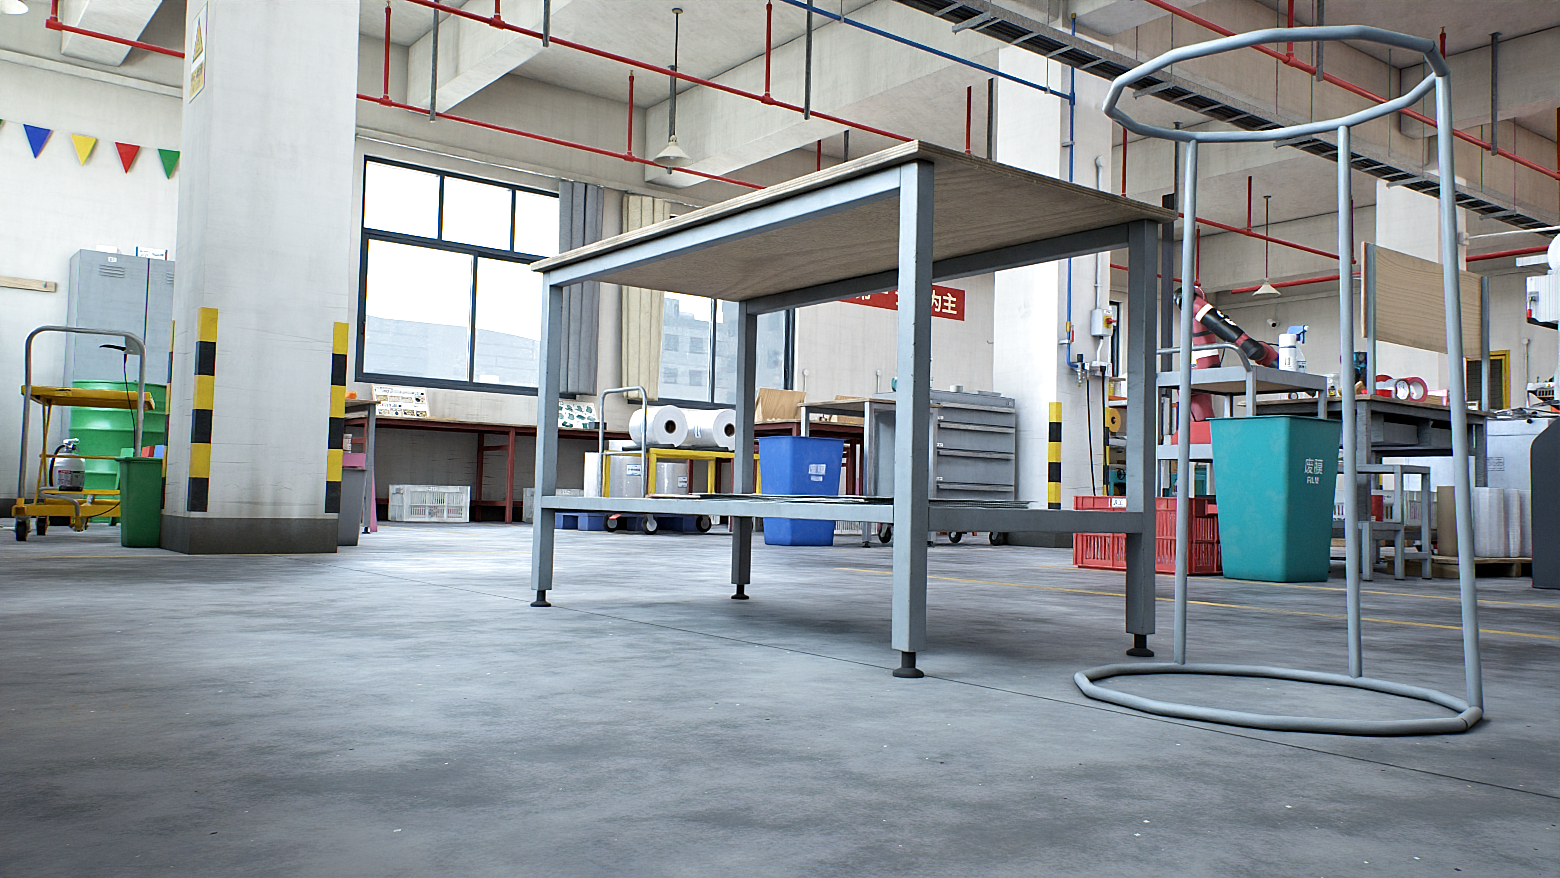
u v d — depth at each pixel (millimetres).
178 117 8824
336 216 4529
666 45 9683
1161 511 4495
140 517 4607
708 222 2081
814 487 6345
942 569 4397
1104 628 2387
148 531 4625
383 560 4094
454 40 9093
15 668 1552
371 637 1941
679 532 8270
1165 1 6990
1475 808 1000
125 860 768
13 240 8188
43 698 1340
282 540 4372
